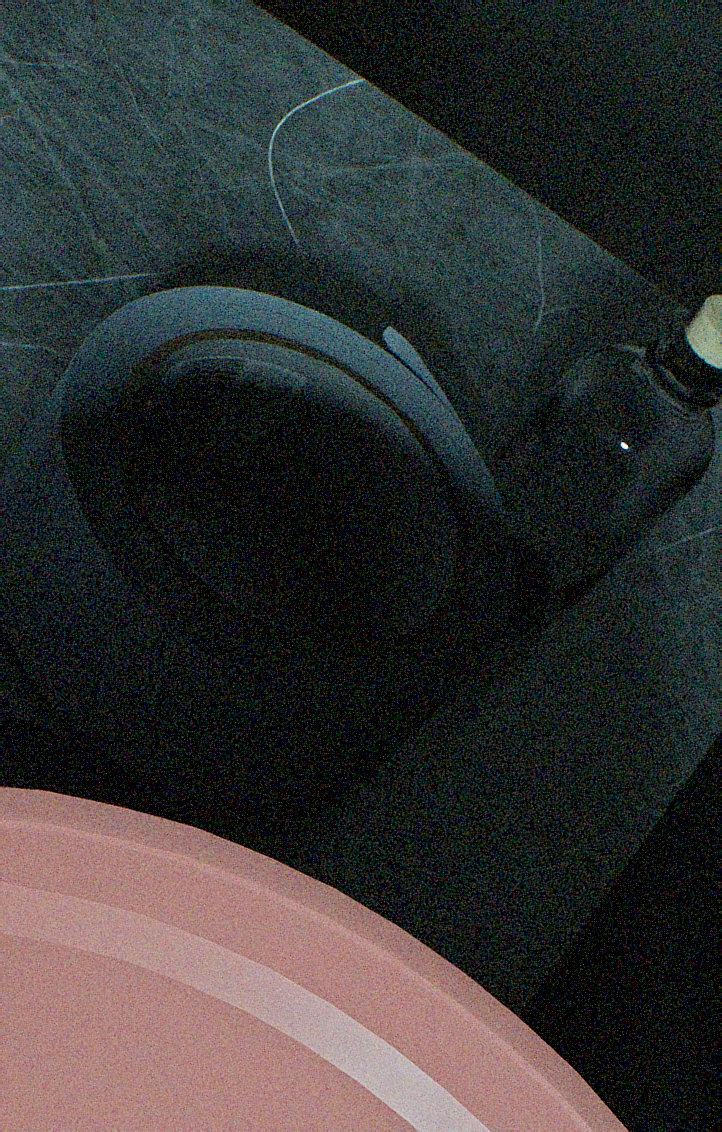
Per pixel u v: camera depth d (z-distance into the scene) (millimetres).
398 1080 256
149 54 598
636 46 2359
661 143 2297
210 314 499
